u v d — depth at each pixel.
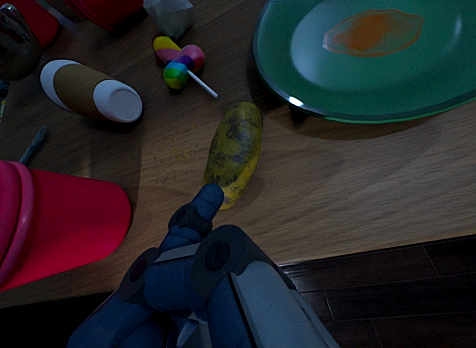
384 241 0.104
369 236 0.107
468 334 0.563
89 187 0.140
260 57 0.142
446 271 0.613
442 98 0.095
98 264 0.171
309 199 0.123
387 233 0.105
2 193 0.091
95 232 0.133
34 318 1.196
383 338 0.624
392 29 0.127
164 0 0.173
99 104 0.161
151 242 0.157
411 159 0.110
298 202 0.125
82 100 0.163
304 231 0.120
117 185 0.173
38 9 0.308
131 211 0.174
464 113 0.107
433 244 0.640
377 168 0.114
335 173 0.122
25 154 0.253
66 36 0.326
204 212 0.085
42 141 0.263
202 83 0.166
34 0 0.306
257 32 0.147
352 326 0.658
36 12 0.305
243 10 0.190
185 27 0.206
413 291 0.627
